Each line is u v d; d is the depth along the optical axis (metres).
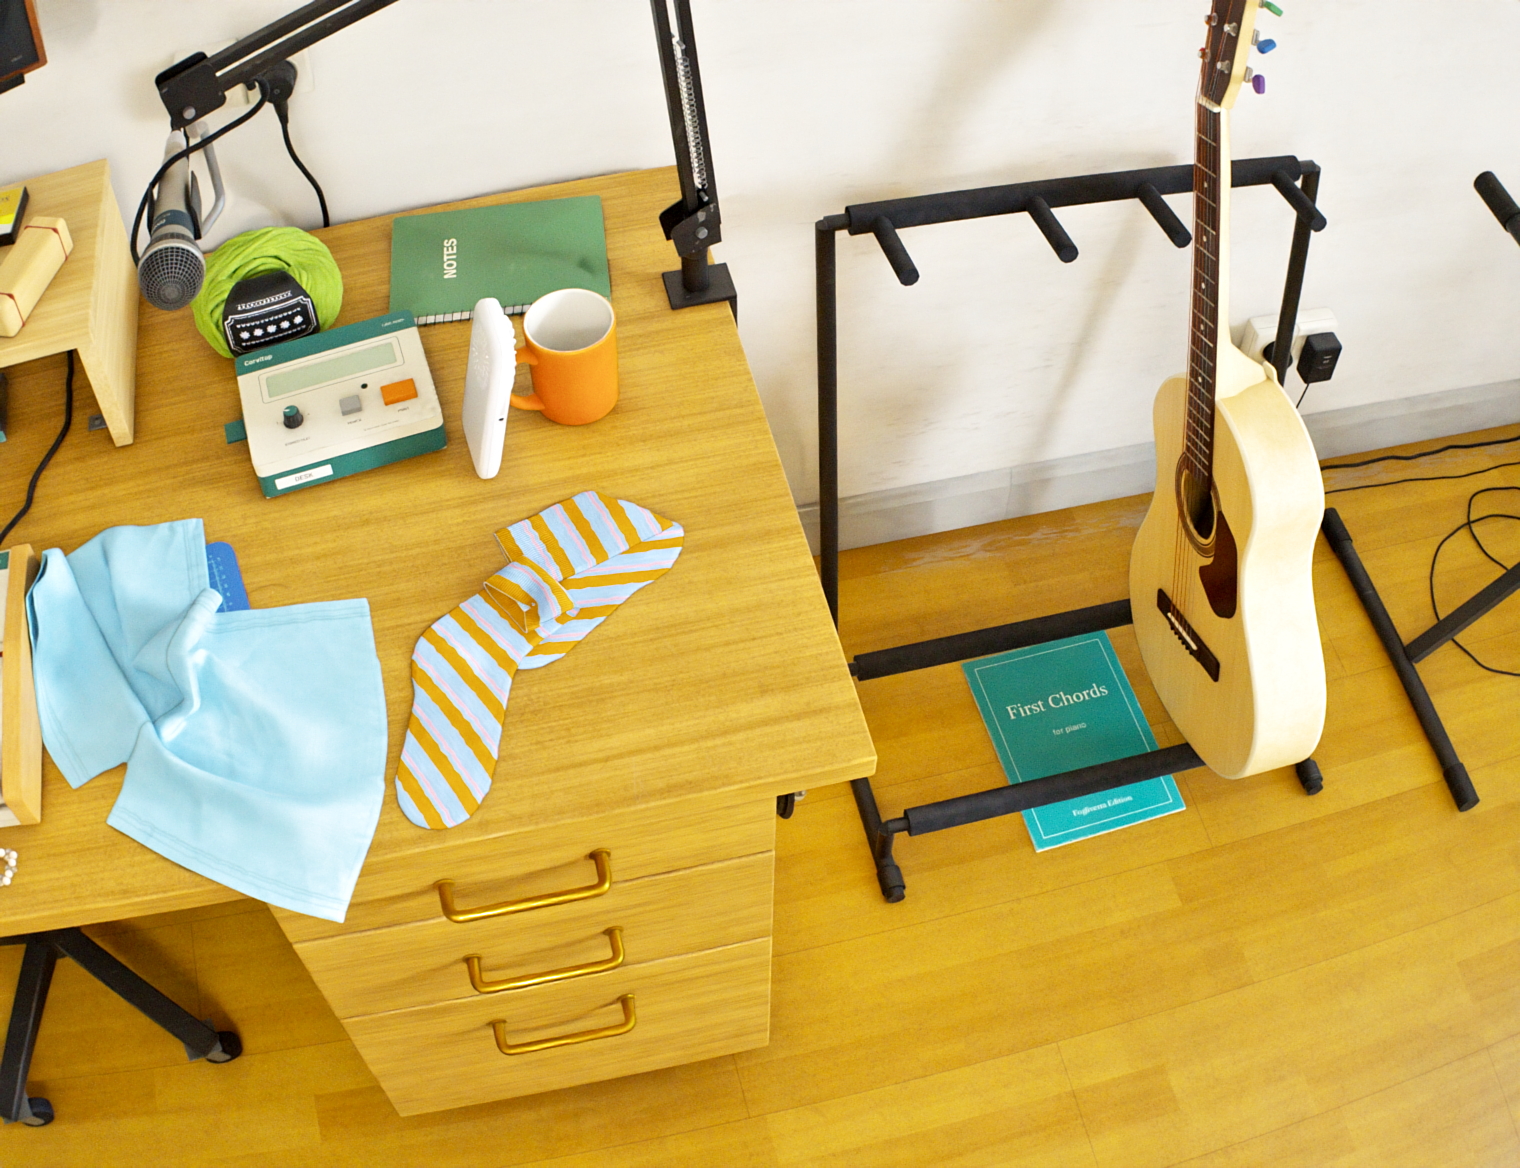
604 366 1.387
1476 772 2.077
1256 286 2.061
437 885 1.270
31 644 1.236
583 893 1.269
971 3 1.593
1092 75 1.708
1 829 1.180
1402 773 2.078
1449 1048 1.839
